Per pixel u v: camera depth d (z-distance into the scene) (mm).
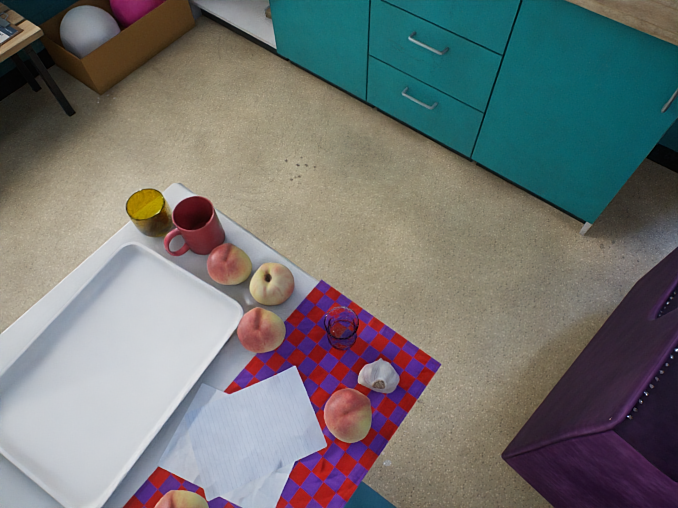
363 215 1949
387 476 1497
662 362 810
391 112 2049
